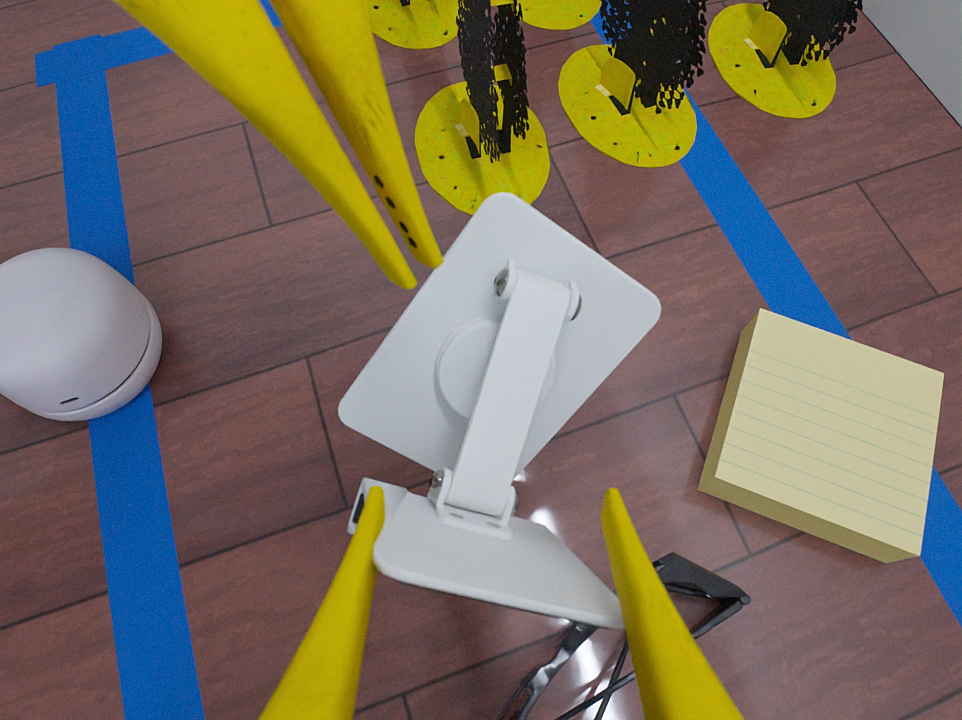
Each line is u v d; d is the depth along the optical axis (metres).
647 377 0.372
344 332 0.382
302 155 0.143
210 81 0.135
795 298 0.394
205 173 0.429
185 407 0.362
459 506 0.205
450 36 0.483
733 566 0.330
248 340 0.379
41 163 0.432
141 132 0.443
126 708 0.300
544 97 0.459
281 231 0.411
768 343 0.350
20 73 0.466
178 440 0.354
